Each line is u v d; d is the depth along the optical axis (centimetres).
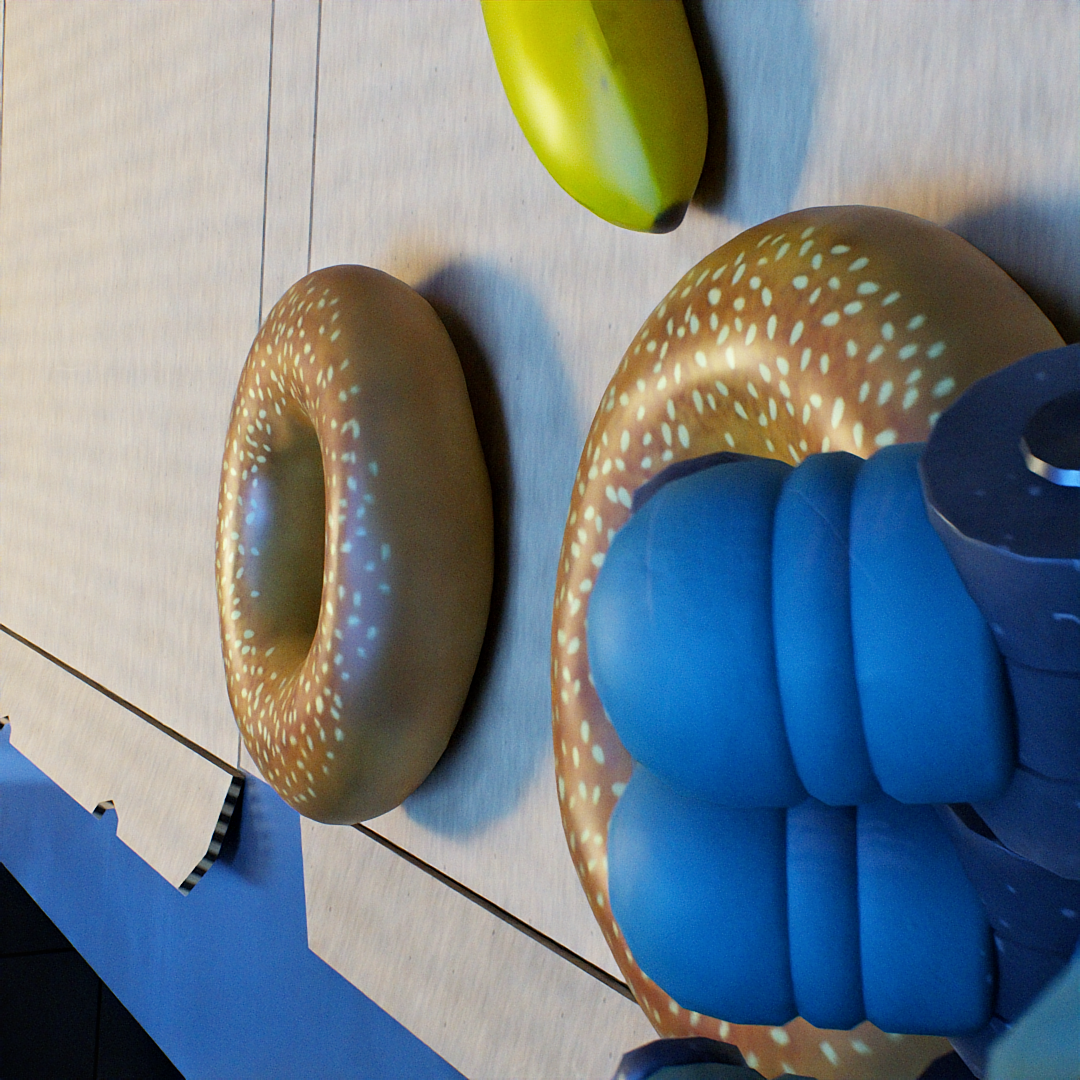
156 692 53.9
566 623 25.2
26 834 69.3
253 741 37.0
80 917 61.8
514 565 33.6
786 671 7.1
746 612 7.1
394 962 36.7
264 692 36.8
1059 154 21.5
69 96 64.9
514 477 33.7
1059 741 6.8
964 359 19.2
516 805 33.3
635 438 23.9
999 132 22.4
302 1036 43.3
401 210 38.7
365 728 33.1
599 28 26.9
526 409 33.3
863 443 19.6
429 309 34.9
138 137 57.0
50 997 162.9
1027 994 8.3
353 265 35.9
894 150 24.2
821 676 7.0
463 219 35.9
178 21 53.4
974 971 8.3
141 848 51.3
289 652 37.1
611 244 30.7
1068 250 21.3
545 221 32.8
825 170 25.5
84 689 60.9
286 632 37.7
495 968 33.3
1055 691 6.7
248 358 37.9
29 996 161.9
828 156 25.4
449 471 32.6
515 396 33.7
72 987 163.9
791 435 21.1
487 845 34.3
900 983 8.4
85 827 61.7
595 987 30.4
